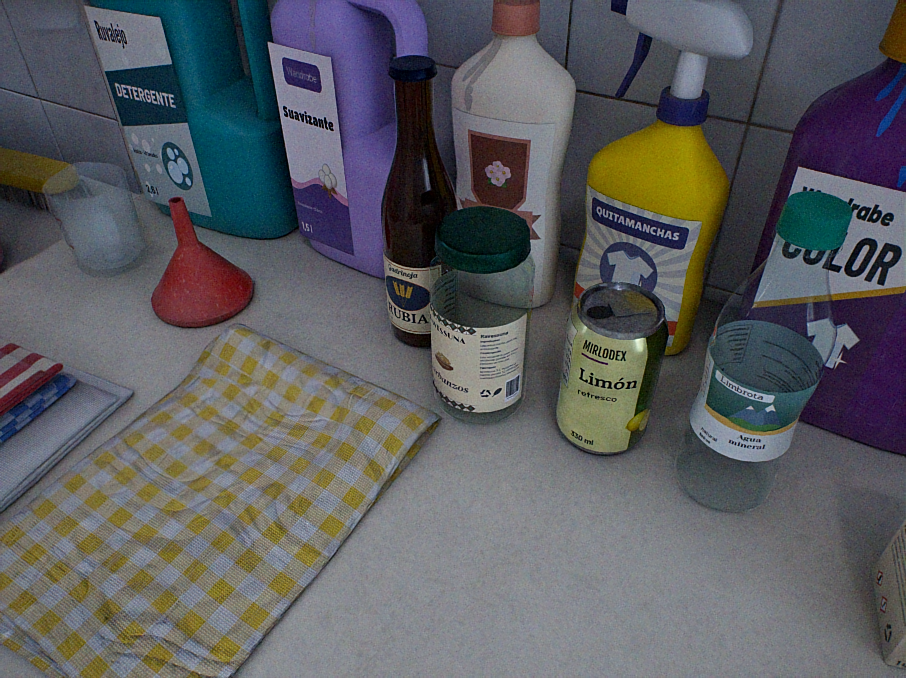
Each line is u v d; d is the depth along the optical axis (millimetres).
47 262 713
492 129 545
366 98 598
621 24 557
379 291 671
